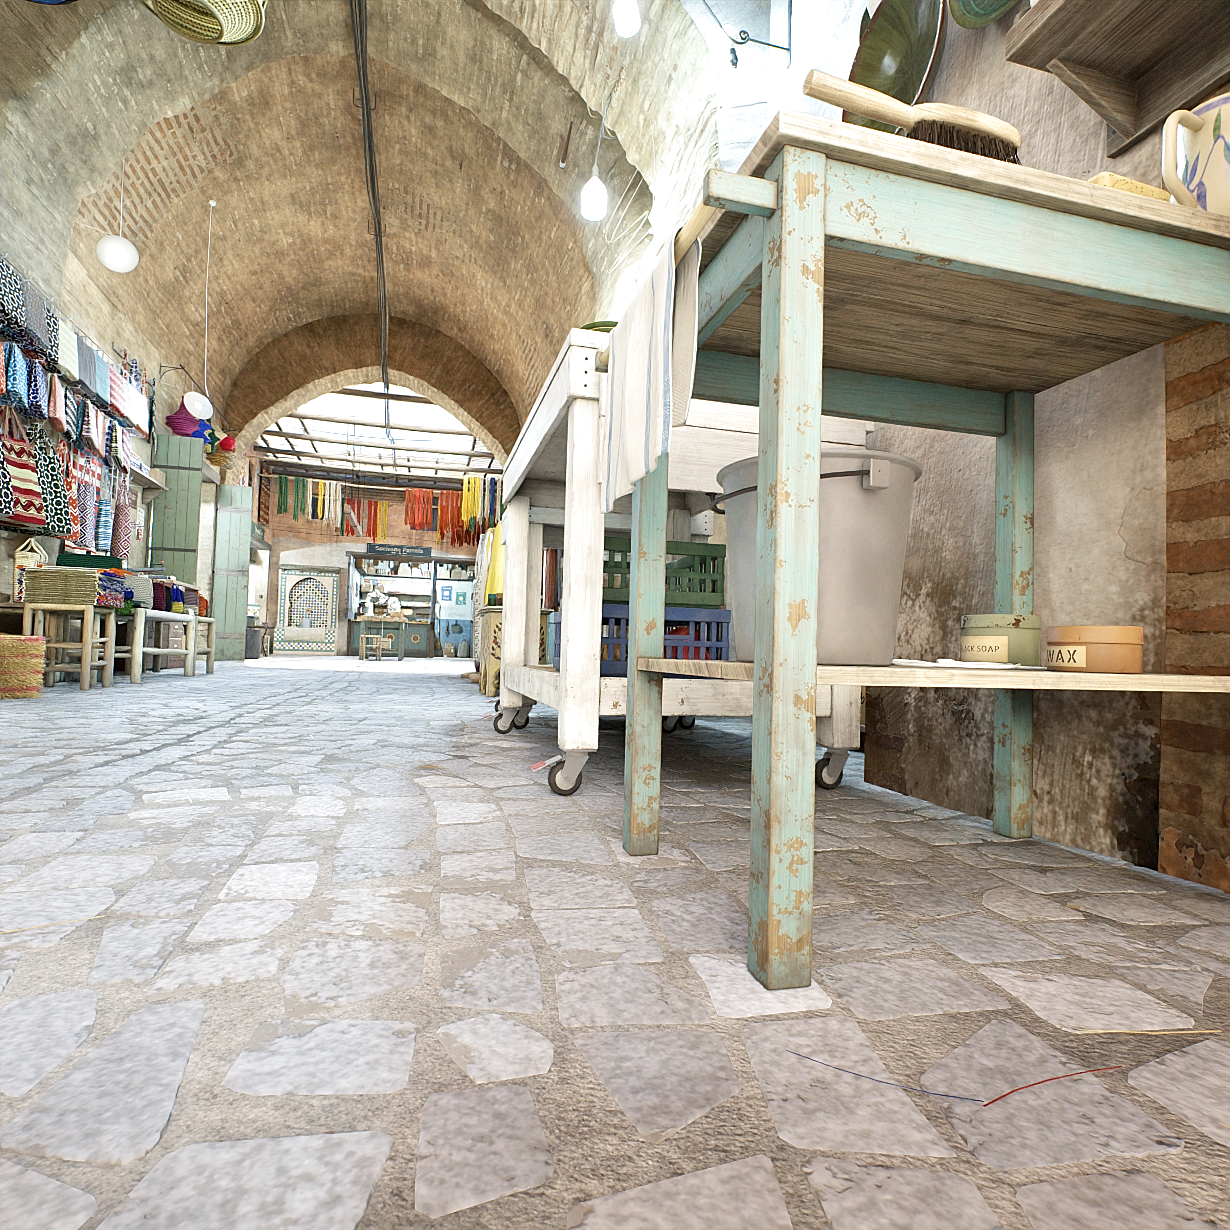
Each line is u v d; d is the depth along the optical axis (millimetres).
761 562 624
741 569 813
